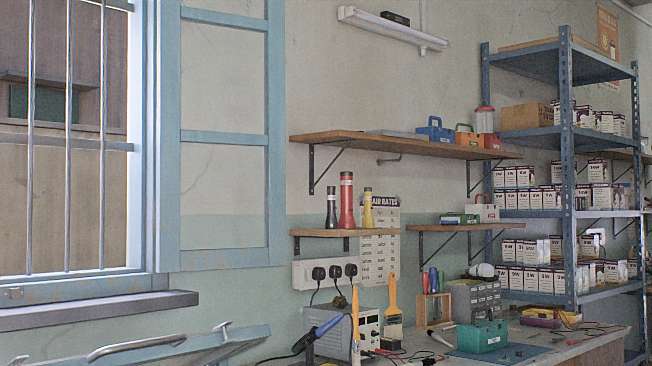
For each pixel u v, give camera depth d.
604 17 4.058
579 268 2.695
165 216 1.606
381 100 2.350
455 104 2.725
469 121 2.805
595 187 3.013
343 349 1.814
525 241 2.751
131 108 1.703
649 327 4.466
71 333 1.469
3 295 1.364
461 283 2.472
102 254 1.602
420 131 2.416
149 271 1.637
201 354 1.239
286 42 2.005
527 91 3.231
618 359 2.332
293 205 2.000
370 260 2.266
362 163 2.256
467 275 2.622
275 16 1.798
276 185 1.775
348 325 1.803
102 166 1.612
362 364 1.810
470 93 2.820
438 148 2.242
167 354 0.994
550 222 3.370
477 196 2.648
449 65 2.702
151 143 1.649
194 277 1.719
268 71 1.779
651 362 4.021
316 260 2.005
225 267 1.685
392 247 2.363
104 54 1.627
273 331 1.919
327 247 2.107
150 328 1.617
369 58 2.308
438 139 2.403
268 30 1.785
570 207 2.576
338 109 2.173
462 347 1.956
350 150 2.211
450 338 2.170
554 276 2.658
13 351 1.376
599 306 3.817
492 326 1.969
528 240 2.742
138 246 1.657
